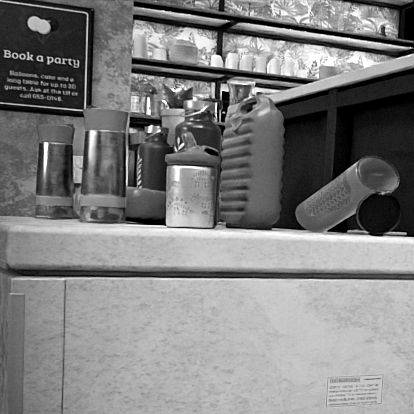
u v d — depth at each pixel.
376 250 1.212
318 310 1.184
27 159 2.238
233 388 1.144
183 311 1.099
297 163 2.042
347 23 5.329
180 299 1.096
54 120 2.255
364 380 1.231
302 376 1.187
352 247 1.194
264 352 1.157
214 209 1.299
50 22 2.211
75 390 1.053
